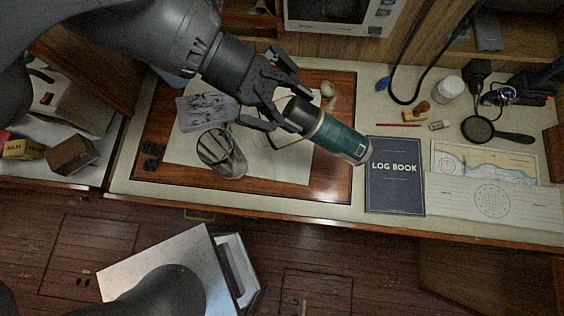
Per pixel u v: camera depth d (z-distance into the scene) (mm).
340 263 1376
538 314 700
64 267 1420
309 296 1338
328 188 670
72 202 1521
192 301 720
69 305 1365
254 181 682
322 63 776
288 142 709
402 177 655
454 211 636
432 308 1303
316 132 414
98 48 609
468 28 671
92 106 656
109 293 792
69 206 1515
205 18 290
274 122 381
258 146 708
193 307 718
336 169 684
